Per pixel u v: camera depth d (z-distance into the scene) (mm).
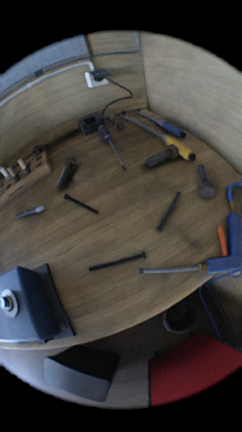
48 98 361
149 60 311
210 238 251
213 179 315
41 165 374
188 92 322
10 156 452
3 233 332
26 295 177
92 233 293
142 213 298
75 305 228
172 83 345
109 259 263
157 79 385
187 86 302
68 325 201
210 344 417
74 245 286
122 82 427
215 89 220
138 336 828
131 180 343
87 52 230
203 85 245
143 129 457
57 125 486
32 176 373
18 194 387
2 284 183
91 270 254
